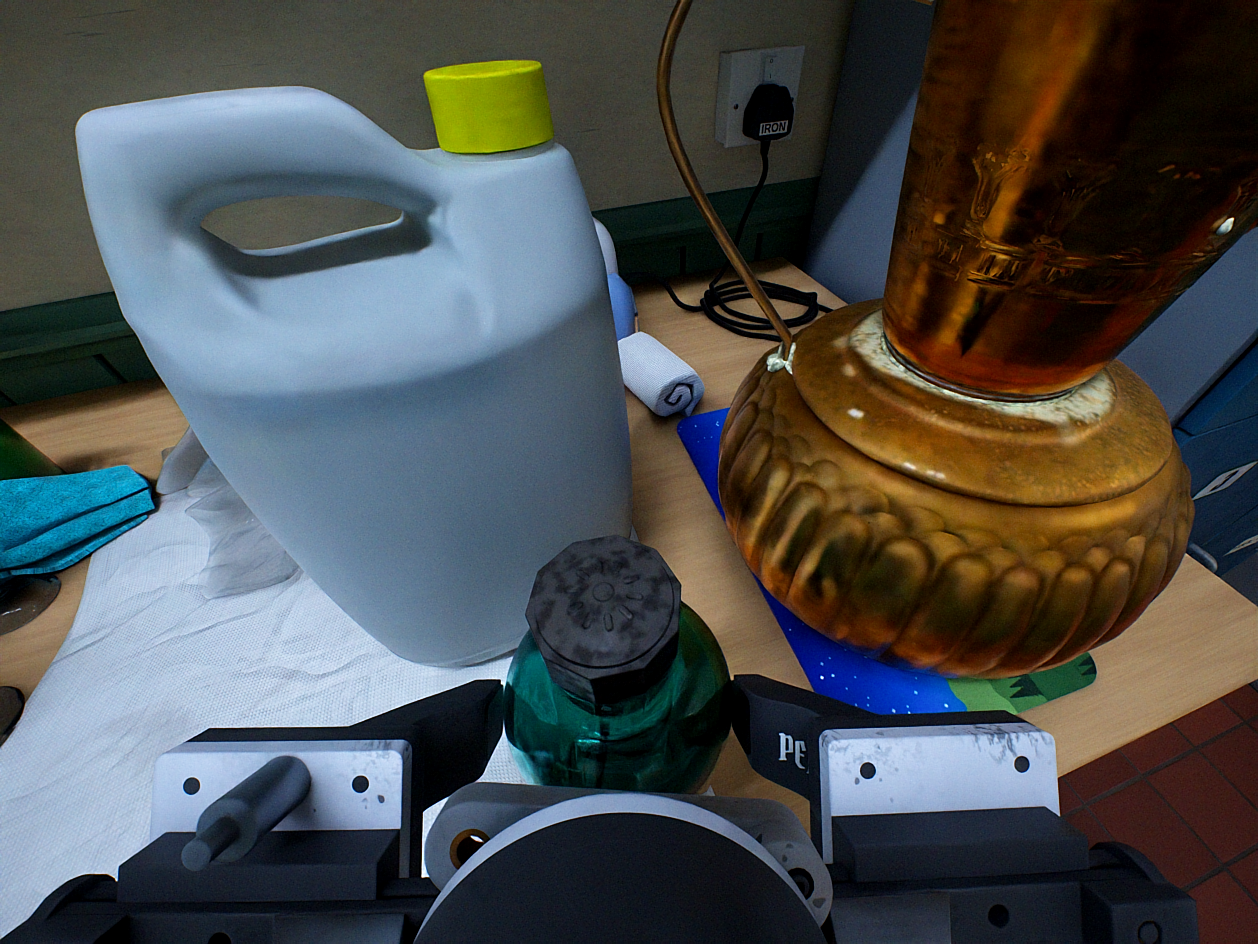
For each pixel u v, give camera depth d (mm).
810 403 224
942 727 89
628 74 502
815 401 222
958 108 146
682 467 407
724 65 509
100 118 115
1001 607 184
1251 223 137
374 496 170
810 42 532
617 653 104
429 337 151
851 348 234
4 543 348
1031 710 261
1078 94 121
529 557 233
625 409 250
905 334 203
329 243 181
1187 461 362
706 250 665
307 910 70
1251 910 813
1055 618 184
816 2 508
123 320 490
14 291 465
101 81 392
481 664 295
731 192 615
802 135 598
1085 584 178
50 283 470
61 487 377
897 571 194
